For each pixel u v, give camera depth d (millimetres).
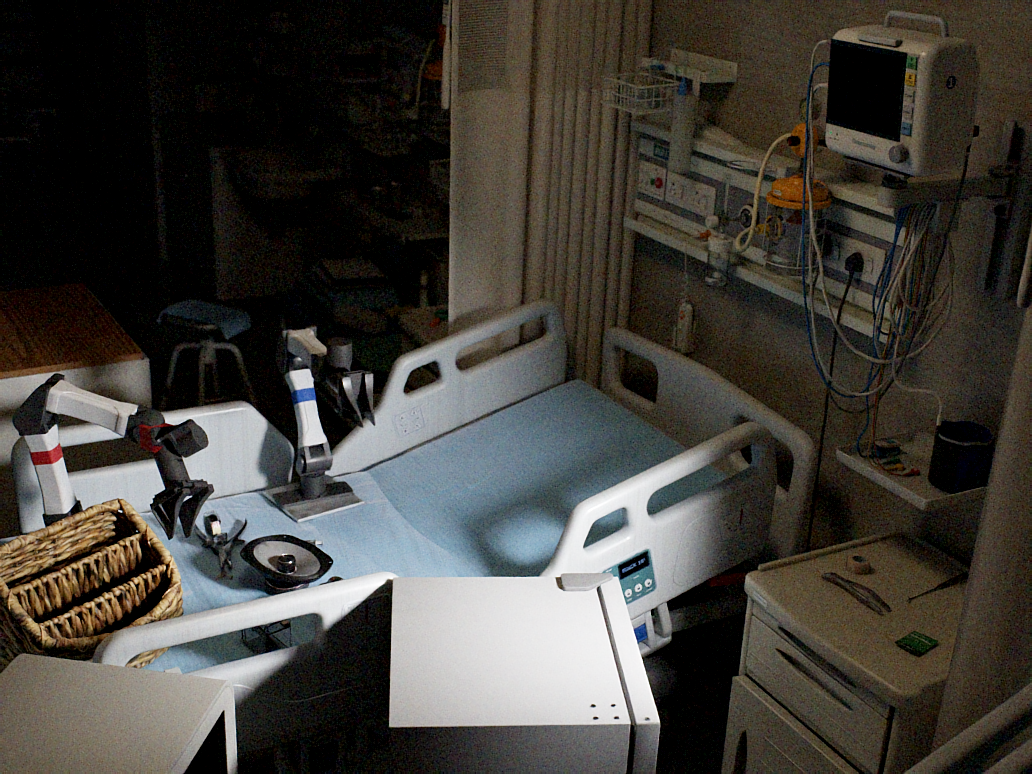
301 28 6203
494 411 3719
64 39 10409
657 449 3328
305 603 2471
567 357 3893
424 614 2422
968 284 2769
